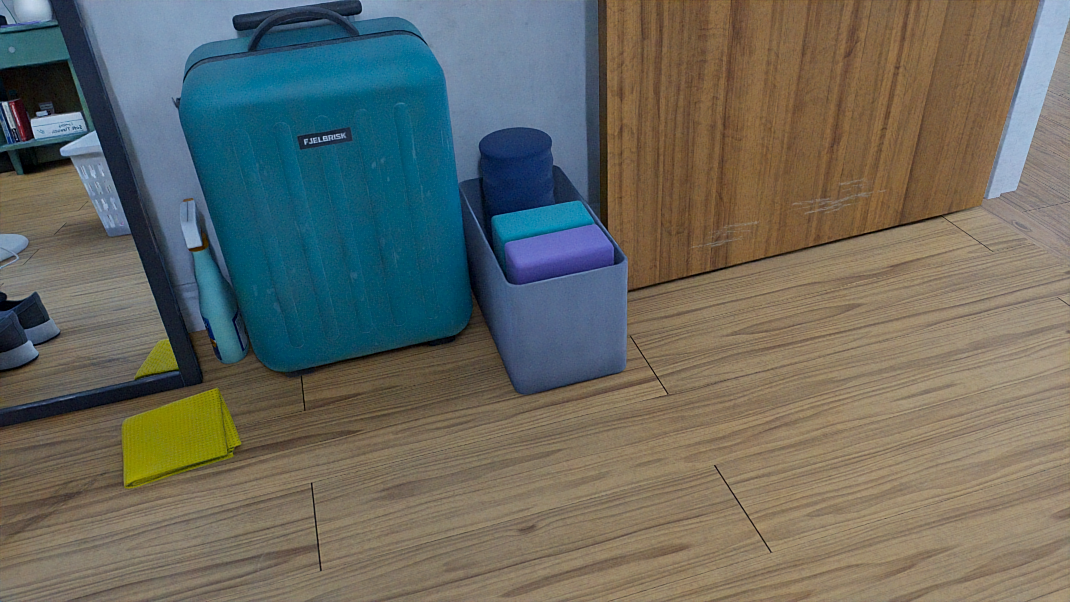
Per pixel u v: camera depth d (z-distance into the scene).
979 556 1.035
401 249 1.271
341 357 1.356
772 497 1.129
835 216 1.587
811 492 1.133
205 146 1.104
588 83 1.481
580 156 1.558
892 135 1.523
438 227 1.269
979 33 1.459
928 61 1.457
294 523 1.138
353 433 1.275
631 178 1.391
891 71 1.443
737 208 1.500
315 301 1.278
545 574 1.049
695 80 1.328
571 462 1.202
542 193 1.387
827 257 1.598
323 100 1.112
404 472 1.204
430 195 1.235
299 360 1.329
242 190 1.149
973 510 1.093
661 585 1.027
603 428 1.255
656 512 1.120
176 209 1.393
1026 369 1.309
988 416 1.230
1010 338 1.373
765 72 1.362
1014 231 1.637
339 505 1.160
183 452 1.245
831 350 1.373
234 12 1.252
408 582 1.051
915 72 1.461
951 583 1.006
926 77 1.475
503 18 1.374
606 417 1.274
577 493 1.154
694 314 1.473
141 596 1.054
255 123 1.103
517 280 1.219
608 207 1.408
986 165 1.643
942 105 1.522
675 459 1.196
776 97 1.396
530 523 1.116
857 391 1.290
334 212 1.205
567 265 1.225
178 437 1.272
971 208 1.717
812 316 1.450
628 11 1.229
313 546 1.104
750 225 1.531
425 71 1.137
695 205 1.465
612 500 1.141
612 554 1.068
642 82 1.300
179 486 1.205
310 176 1.166
